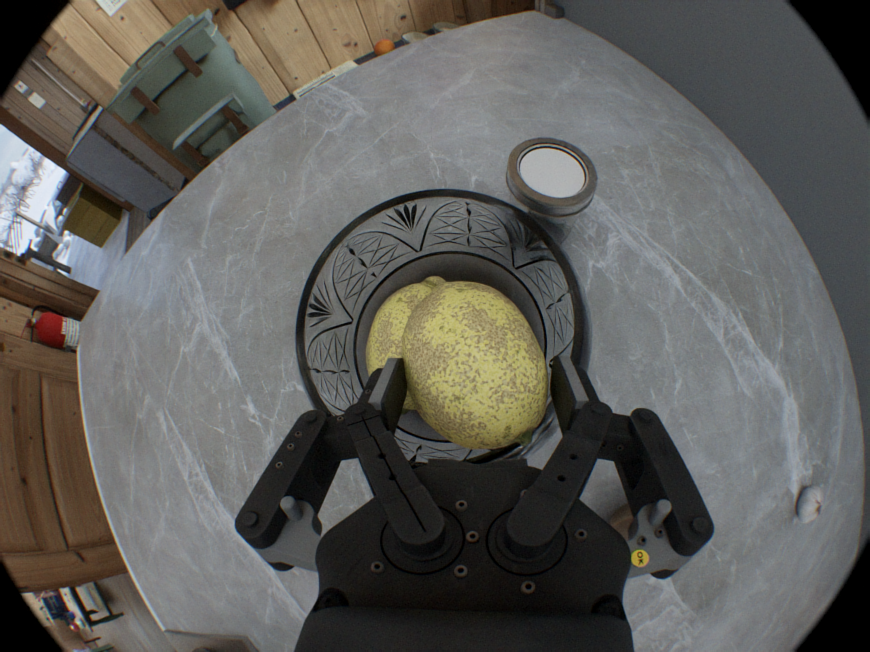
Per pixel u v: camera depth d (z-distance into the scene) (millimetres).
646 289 266
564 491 71
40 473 396
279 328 323
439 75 377
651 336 256
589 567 55
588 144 311
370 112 377
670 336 252
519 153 221
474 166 326
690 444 225
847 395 157
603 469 239
